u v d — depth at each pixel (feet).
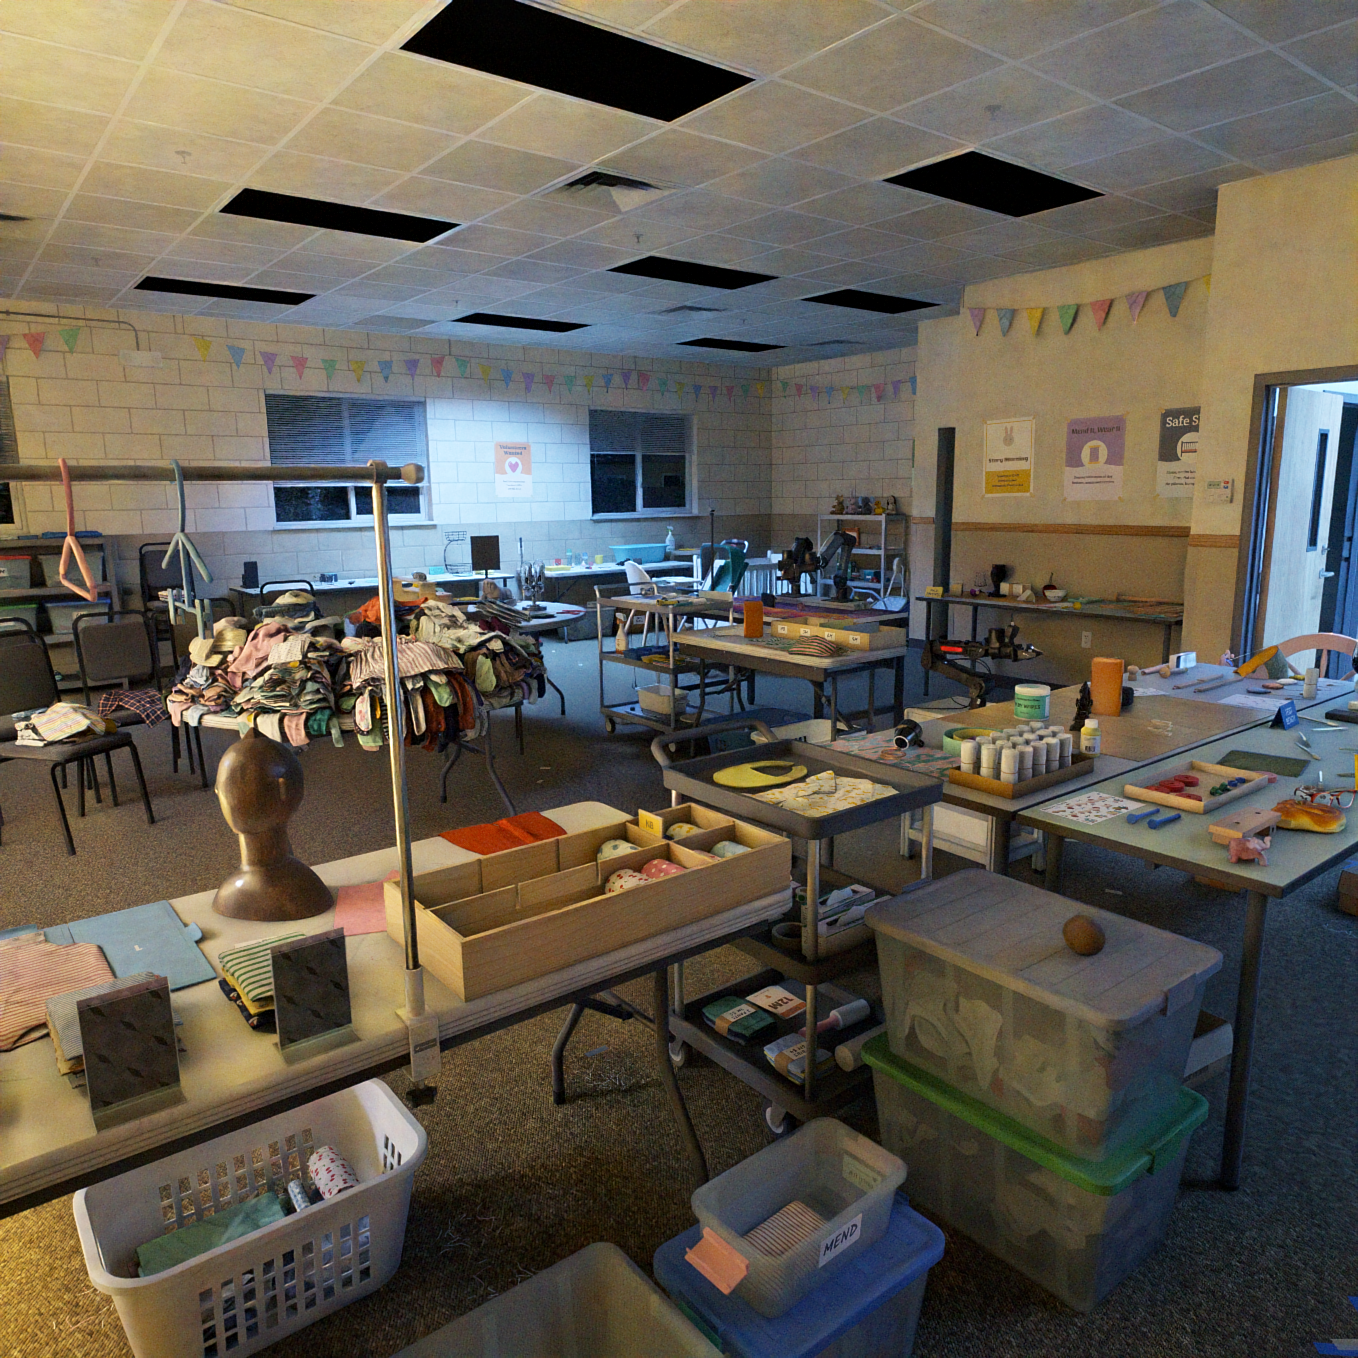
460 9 10.050
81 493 25.872
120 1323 6.048
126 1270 6.122
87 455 25.840
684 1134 6.681
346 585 28.368
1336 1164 7.322
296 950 4.547
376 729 11.430
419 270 21.789
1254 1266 6.377
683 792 7.855
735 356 36.349
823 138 13.902
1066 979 5.915
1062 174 15.636
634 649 20.304
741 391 39.194
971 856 12.481
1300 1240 6.591
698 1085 8.395
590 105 12.607
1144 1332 5.890
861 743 10.022
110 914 6.097
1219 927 11.265
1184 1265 6.392
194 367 27.099
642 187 16.350
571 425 34.652
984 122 13.393
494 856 6.149
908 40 10.914
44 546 25.530
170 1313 5.400
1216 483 16.970
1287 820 7.364
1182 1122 6.185
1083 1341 5.834
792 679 26.337
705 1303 5.137
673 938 5.789
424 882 5.876
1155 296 20.657
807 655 15.413
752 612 17.200
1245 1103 6.922
